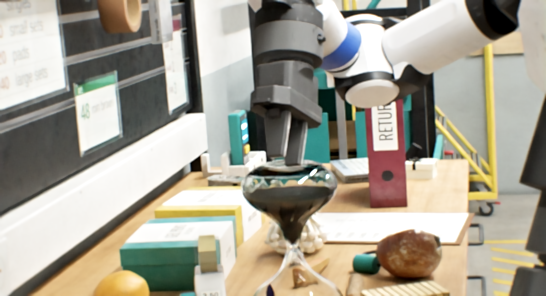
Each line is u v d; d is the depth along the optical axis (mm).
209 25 3084
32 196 1826
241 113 2474
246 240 2001
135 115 2236
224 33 3265
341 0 6176
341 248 1906
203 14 3021
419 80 1611
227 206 1966
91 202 1884
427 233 1666
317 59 1390
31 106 1720
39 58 1757
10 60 1648
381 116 2163
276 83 1347
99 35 2042
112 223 2212
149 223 1870
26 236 1614
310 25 1377
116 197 2013
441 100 6201
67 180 1897
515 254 4977
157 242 1734
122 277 1566
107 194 1966
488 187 6168
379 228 2010
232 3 3389
